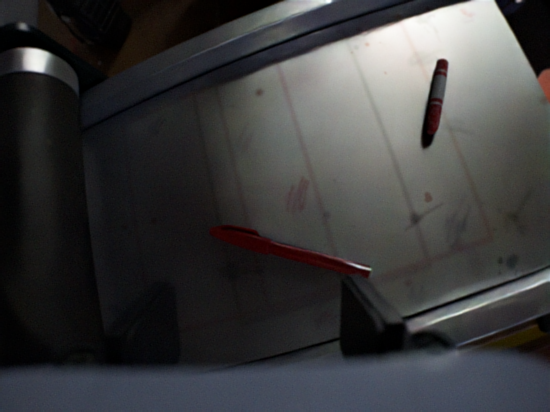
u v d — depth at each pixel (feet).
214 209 0.794
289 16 0.761
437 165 0.710
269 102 0.815
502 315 0.562
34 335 0.505
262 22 0.771
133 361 0.223
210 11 1.036
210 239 0.782
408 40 0.775
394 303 0.679
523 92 0.697
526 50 3.460
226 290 0.754
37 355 0.498
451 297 0.658
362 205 0.728
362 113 0.764
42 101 0.638
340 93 0.784
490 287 0.656
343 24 0.816
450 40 0.754
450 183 0.698
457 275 0.663
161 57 0.812
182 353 0.748
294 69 0.819
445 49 0.752
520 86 0.701
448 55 0.748
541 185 0.656
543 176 0.658
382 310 0.252
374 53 0.786
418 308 0.668
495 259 0.652
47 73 0.666
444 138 0.717
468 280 0.657
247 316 0.734
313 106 0.791
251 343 0.722
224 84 0.850
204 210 0.798
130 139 0.880
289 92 0.810
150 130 0.871
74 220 0.638
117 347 0.216
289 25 0.788
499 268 0.647
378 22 0.799
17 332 0.497
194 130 0.843
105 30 0.971
